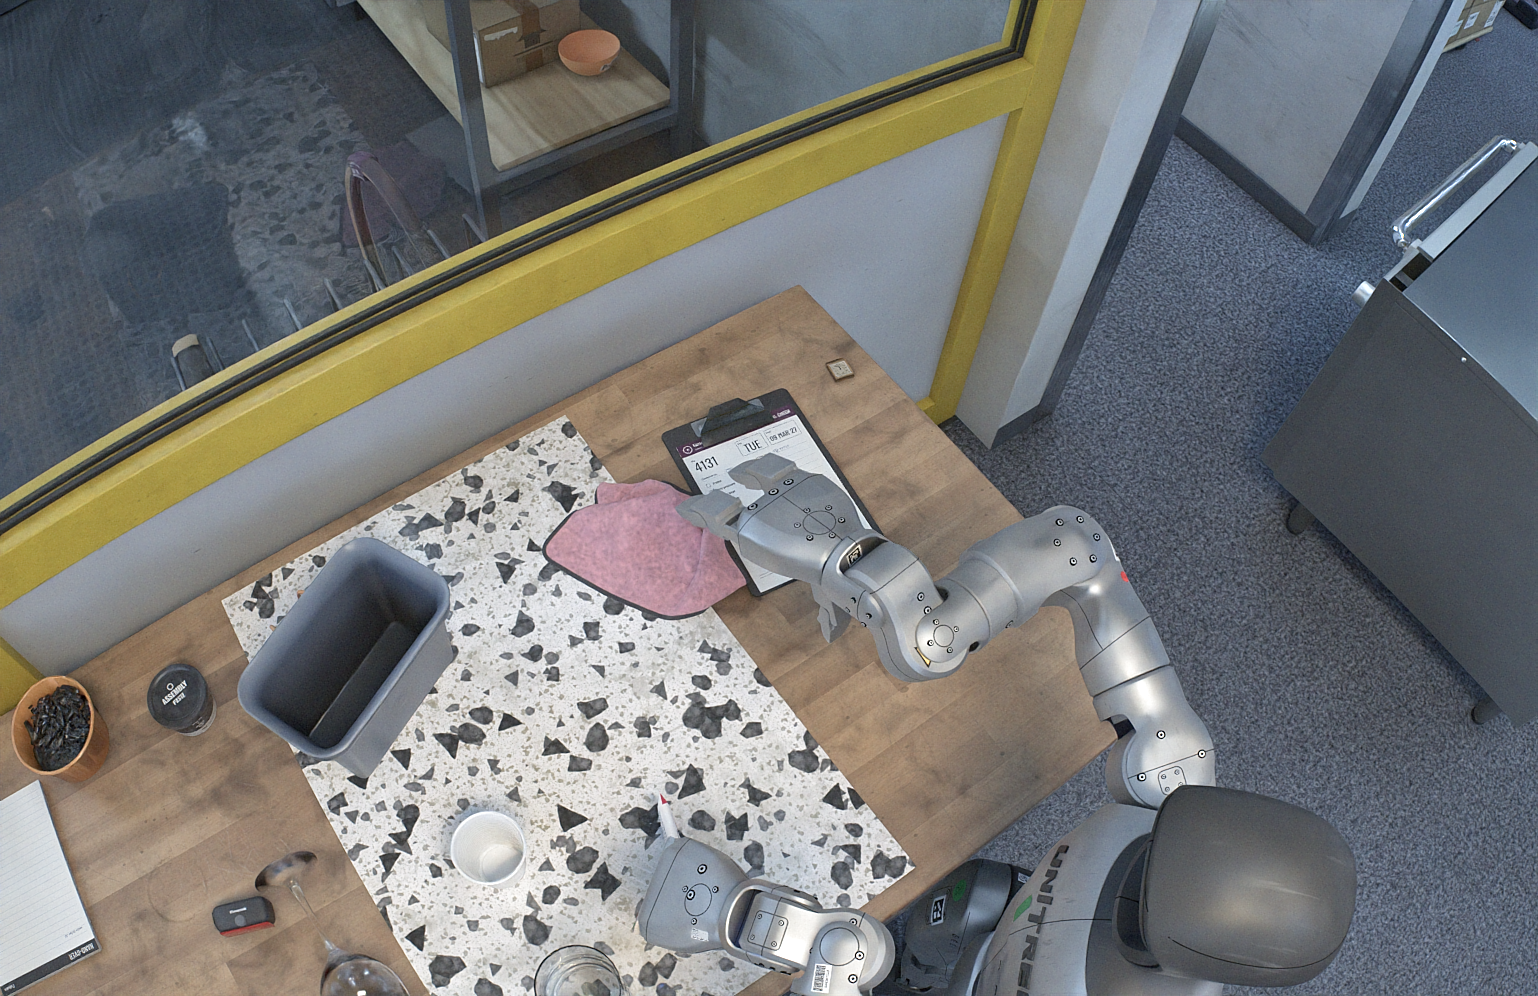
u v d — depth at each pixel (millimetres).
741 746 1073
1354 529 1999
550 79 2549
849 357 1354
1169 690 772
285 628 950
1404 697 2043
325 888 953
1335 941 515
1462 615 1855
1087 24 1477
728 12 2244
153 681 995
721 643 1132
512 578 1151
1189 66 1542
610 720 1076
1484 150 1979
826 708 1104
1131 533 2206
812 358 1348
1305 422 1985
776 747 1076
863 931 683
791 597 1169
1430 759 1969
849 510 807
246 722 1034
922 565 758
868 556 768
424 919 949
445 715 1062
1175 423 2375
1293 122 2603
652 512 1174
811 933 691
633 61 2609
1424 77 2325
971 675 1136
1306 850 523
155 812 967
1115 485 2268
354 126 2713
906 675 766
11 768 963
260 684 931
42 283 2354
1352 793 1923
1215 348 2513
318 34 2951
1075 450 2309
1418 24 2117
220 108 2744
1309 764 1952
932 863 1024
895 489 1254
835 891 1001
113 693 1029
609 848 1006
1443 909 1793
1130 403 2393
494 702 1074
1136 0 1377
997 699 1123
